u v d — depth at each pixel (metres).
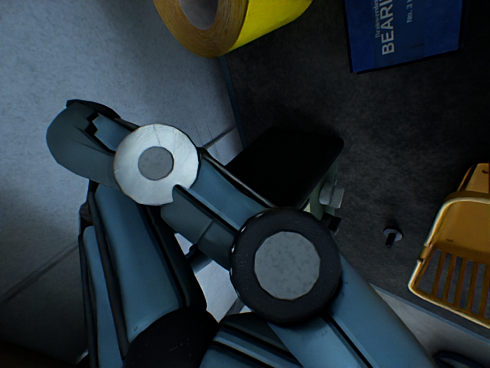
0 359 0.256
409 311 0.618
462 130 0.221
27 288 0.293
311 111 0.305
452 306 0.264
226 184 0.054
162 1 0.195
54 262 0.312
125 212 0.063
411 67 0.214
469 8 0.169
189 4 0.191
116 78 0.304
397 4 0.168
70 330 0.351
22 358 0.286
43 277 0.304
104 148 0.051
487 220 0.255
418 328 0.642
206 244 0.050
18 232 0.271
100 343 0.058
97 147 0.050
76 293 0.343
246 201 0.053
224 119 0.477
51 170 0.279
